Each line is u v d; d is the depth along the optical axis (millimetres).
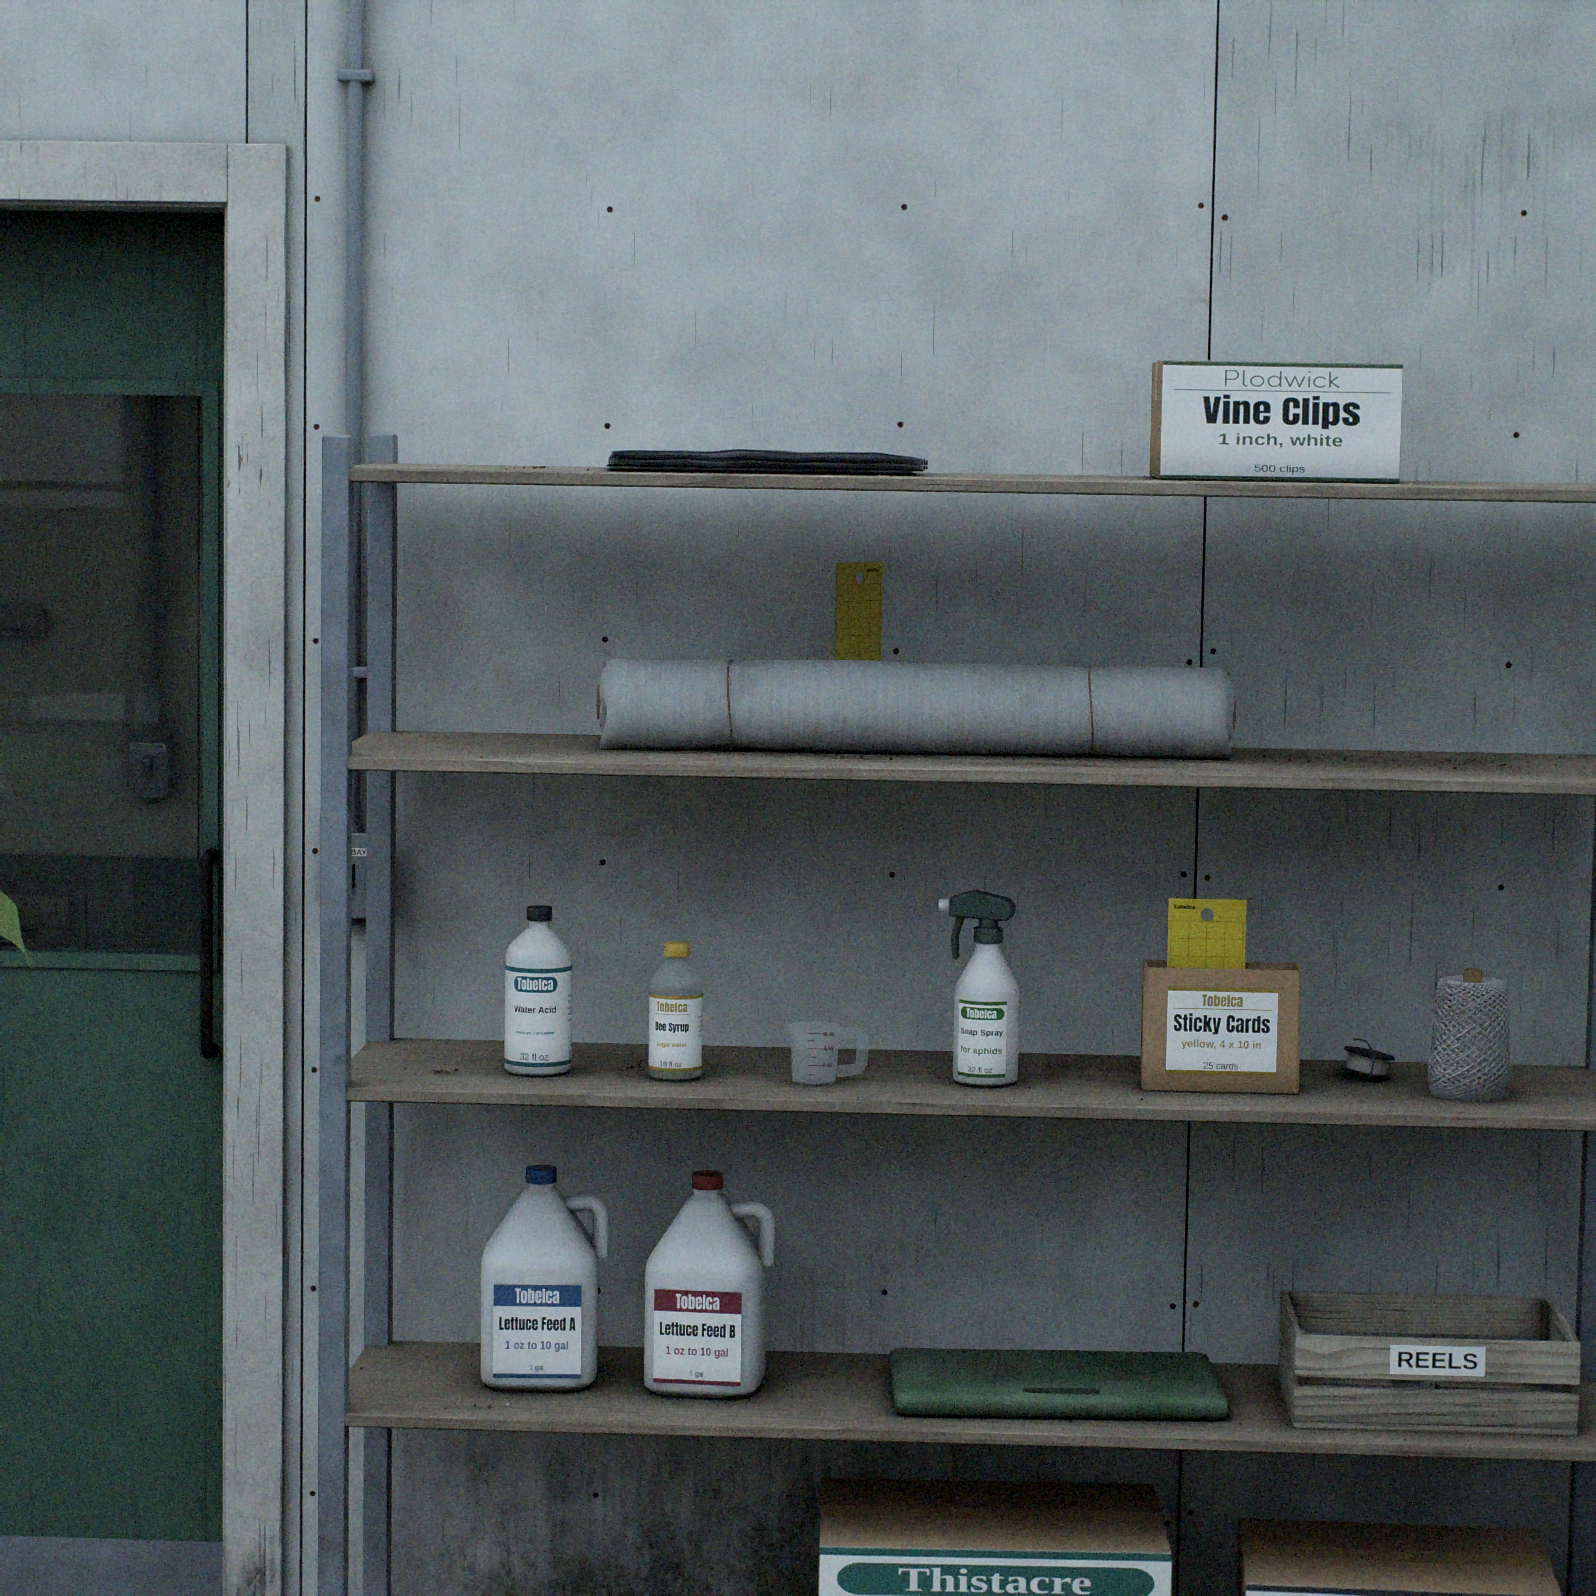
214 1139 5565
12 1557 5638
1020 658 5267
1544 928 5269
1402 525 5225
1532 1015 5281
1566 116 5162
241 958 5346
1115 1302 5347
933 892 5304
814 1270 5363
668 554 5276
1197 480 4875
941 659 5272
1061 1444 4913
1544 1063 5287
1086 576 5252
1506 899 5267
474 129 5233
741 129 5216
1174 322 5213
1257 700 5257
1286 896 5281
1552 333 5191
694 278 5238
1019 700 4980
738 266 5234
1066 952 5303
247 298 5257
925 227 5217
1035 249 5213
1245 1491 5364
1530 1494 5346
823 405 5247
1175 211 5199
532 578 5288
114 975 5548
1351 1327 5194
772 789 5301
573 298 5249
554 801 5317
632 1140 5357
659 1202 5364
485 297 5254
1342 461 4865
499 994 5346
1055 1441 4913
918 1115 5335
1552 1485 5343
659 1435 4940
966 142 5203
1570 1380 4933
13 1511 5633
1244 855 5279
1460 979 4994
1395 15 5160
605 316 5249
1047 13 5182
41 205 5282
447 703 5311
